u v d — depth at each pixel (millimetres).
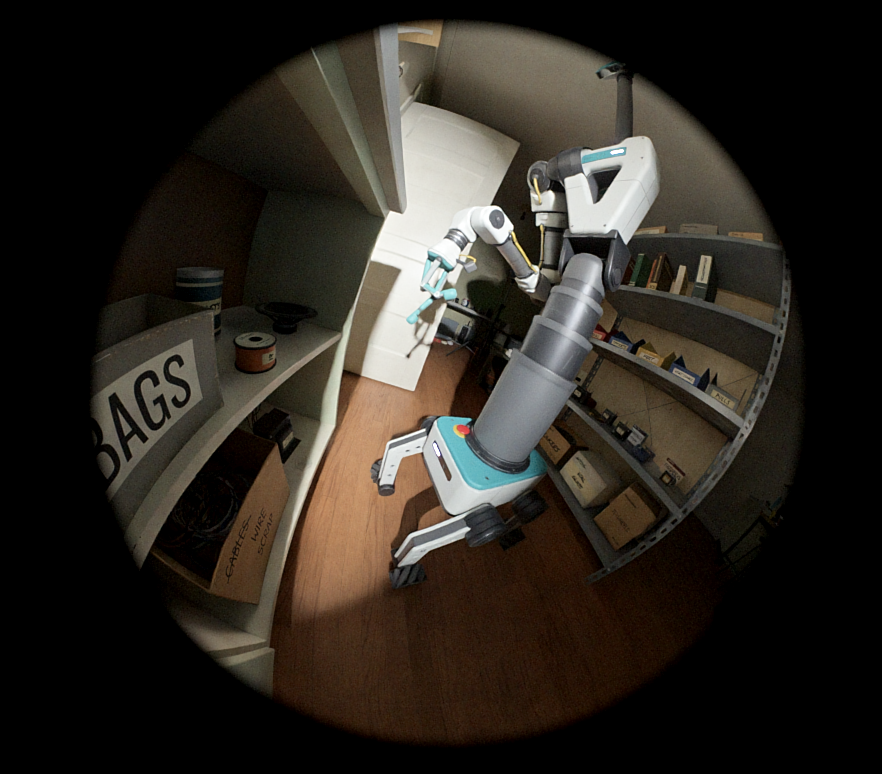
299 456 467
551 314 325
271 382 217
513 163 1127
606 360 1079
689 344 528
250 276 355
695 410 428
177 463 56
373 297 1061
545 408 339
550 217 386
